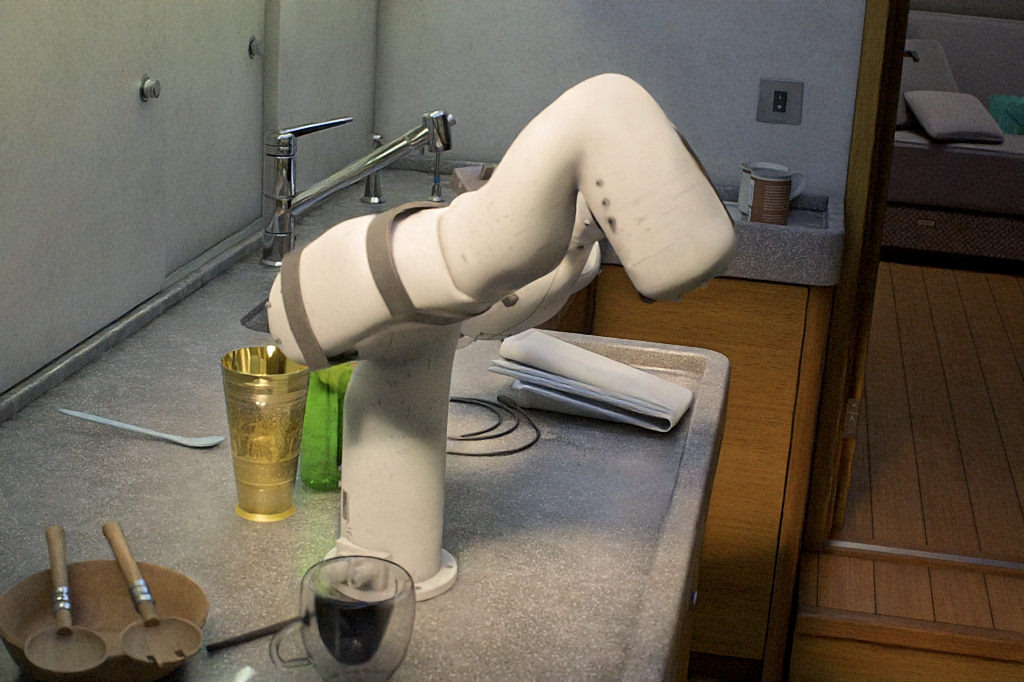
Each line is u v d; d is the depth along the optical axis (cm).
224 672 127.6
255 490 155.3
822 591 313.5
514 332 147.3
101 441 173.9
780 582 300.7
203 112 236.9
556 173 114.4
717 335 289.3
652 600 137.9
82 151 193.0
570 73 314.5
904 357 463.5
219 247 248.7
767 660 305.7
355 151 314.2
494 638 135.9
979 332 493.3
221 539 151.7
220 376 196.8
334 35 291.3
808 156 309.3
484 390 197.4
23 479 162.5
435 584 143.0
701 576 303.5
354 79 307.6
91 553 147.0
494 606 141.7
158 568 133.4
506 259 118.9
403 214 125.5
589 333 294.3
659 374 207.2
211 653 130.4
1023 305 527.7
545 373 190.0
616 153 113.7
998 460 385.8
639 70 311.5
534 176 114.3
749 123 309.9
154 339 209.4
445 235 123.9
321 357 128.8
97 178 198.2
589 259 152.1
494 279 121.8
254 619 136.6
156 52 211.6
